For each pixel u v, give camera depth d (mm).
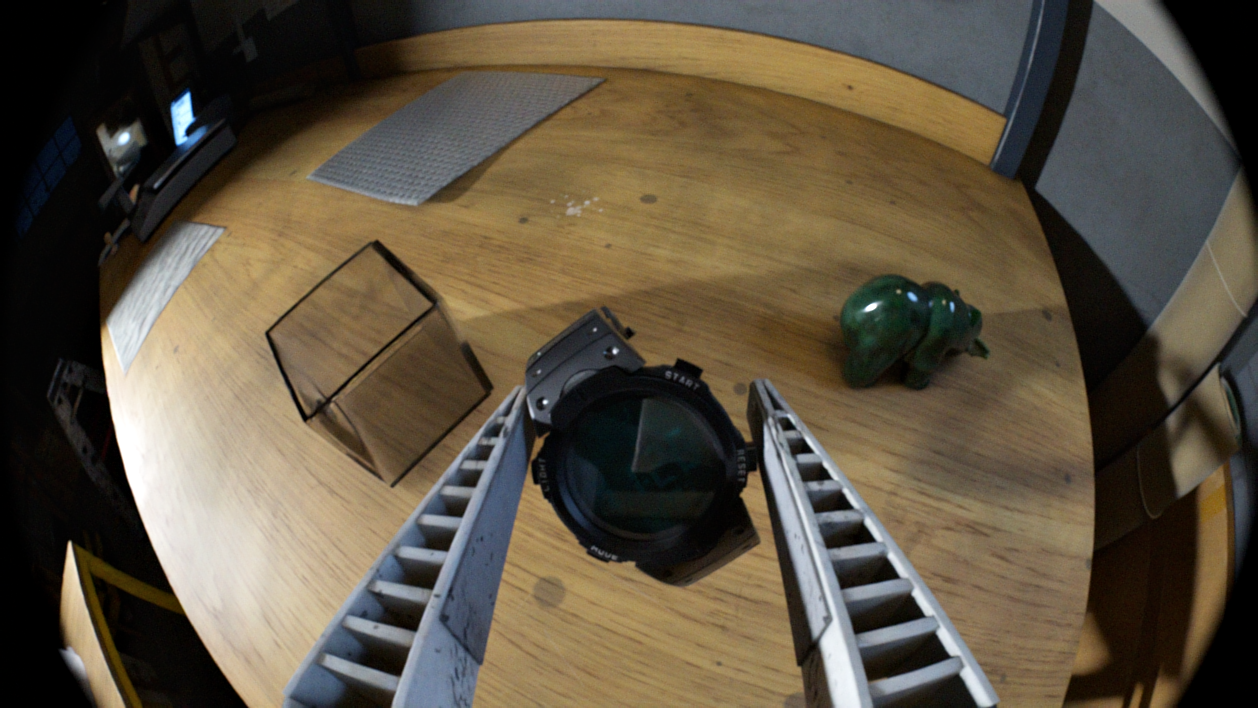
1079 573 144
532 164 368
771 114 413
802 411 222
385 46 581
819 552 66
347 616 56
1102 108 224
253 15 566
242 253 351
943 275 275
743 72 448
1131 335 389
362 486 208
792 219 309
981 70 313
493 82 506
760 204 320
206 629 146
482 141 406
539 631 169
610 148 376
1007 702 116
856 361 213
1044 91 255
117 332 321
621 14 465
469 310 273
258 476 210
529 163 370
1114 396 397
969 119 350
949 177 353
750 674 154
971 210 323
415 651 52
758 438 109
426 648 53
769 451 97
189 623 783
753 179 340
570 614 173
